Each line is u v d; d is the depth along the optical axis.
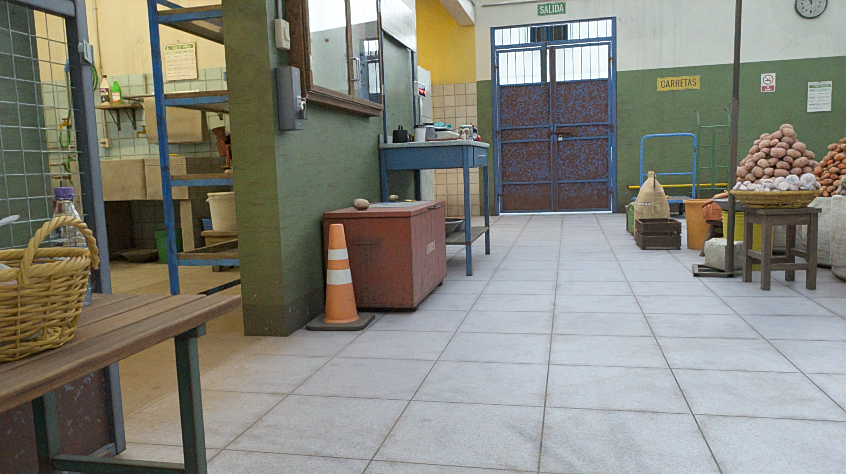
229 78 2.660
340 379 2.155
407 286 3.038
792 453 1.502
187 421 1.162
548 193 8.522
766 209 3.267
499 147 8.582
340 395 2.002
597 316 2.888
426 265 3.324
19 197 1.414
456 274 4.139
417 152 4.047
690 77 7.930
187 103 2.809
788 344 2.357
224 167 4.566
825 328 2.552
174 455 1.617
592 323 2.767
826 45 7.558
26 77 1.436
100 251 1.552
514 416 1.784
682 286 3.483
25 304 0.848
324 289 3.165
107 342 0.939
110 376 1.581
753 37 7.724
